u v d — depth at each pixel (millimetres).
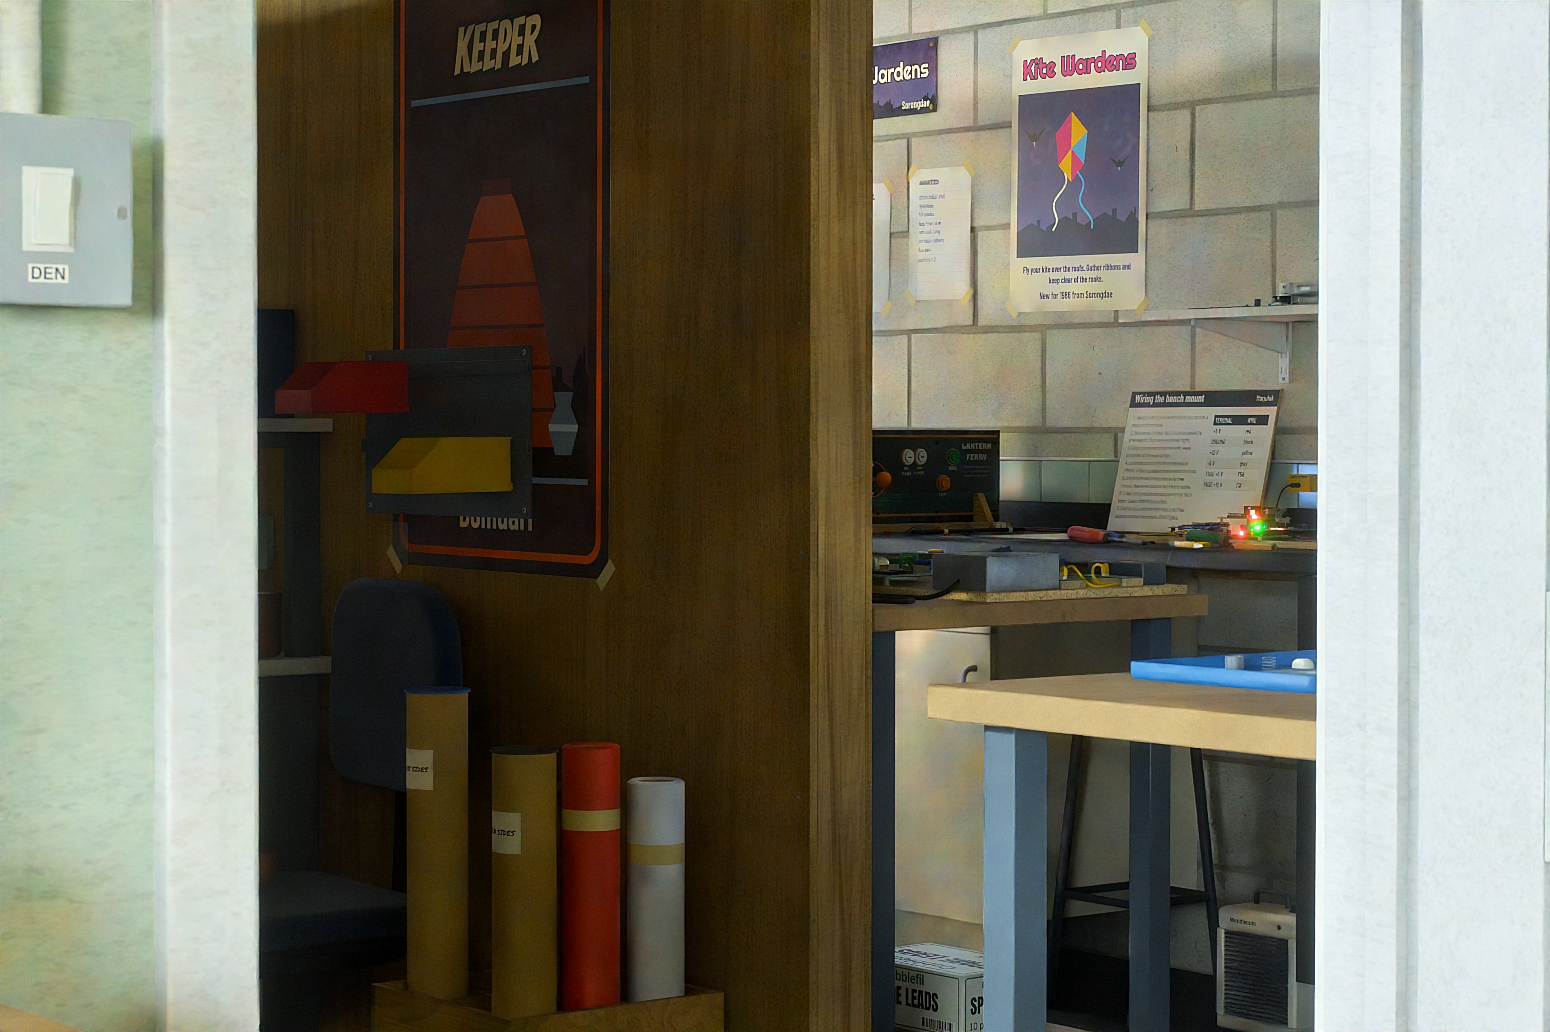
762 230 3991
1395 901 2152
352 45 4769
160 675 1528
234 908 1549
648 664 4195
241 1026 1553
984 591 4175
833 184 3935
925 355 7288
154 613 1532
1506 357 2027
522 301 4416
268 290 4979
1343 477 2199
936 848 6397
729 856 4062
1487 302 2040
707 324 4083
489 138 4476
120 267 1475
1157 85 6692
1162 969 4374
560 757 4360
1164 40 6674
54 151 1453
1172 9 6655
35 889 1498
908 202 7330
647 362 4188
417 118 4626
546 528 4378
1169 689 2734
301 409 4562
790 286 3948
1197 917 6633
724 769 4068
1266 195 6451
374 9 4717
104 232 1469
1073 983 6505
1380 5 2152
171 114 1518
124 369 1521
